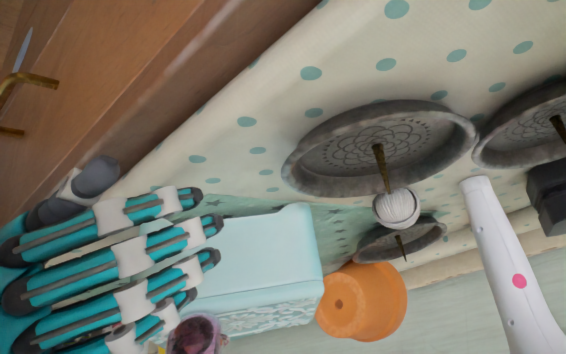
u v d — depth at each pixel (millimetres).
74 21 402
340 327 460
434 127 217
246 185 250
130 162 244
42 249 122
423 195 350
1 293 120
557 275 519
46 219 136
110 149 226
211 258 147
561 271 517
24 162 375
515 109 208
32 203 287
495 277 287
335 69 161
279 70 160
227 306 243
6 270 119
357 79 170
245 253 264
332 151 218
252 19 160
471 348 566
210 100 191
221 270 255
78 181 125
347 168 245
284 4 157
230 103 178
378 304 475
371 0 135
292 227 280
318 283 261
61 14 477
